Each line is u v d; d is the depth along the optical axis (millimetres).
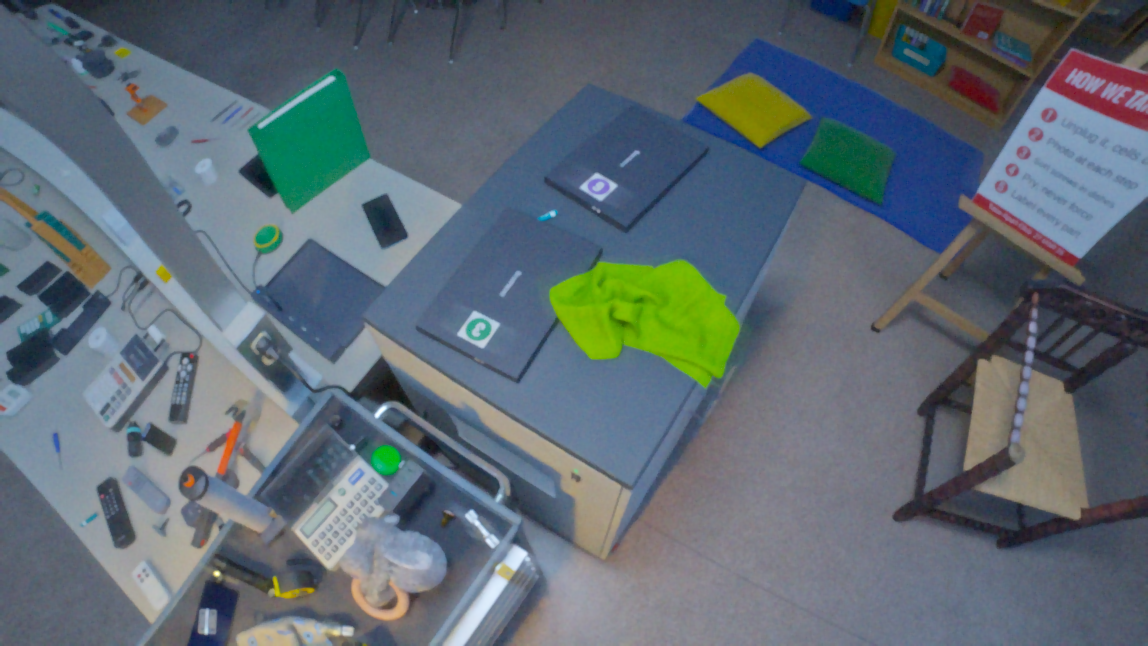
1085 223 1360
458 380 938
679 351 957
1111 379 2080
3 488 1705
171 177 1491
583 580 1705
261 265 1328
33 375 1130
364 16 3203
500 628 1190
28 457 1045
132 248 1207
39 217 1269
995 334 1538
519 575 992
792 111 2616
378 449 942
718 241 1088
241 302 801
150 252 1201
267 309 1229
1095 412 1996
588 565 1729
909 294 1958
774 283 2259
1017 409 1257
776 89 2687
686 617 1652
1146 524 1757
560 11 3191
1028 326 1317
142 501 1016
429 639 805
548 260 1029
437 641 808
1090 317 1324
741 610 1661
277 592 815
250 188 1457
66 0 3535
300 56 3002
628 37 3060
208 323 1107
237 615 791
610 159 1156
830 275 2289
